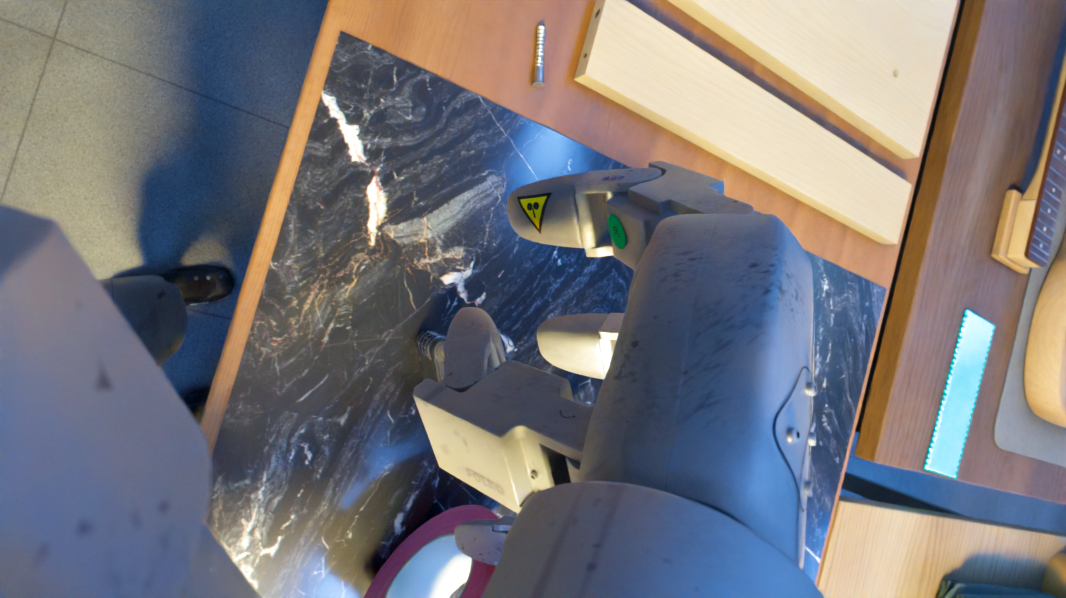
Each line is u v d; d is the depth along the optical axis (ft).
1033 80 2.750
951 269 2.559
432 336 1.378
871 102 2.120
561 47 1.585
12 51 3.148
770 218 0.430
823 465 2.250
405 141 1.406
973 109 2.536
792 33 1.905
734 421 0.319
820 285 2.156
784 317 0.356
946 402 2.604
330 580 1.409
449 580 1.455
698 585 0.242
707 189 0.526
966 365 2.656
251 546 1.320
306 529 1.373
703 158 1.850
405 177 1.413
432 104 1.429
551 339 0.747
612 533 0.263
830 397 2.236
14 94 3.166
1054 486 3.208
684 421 0.325
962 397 2.663
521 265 1.578
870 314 2.310
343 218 1.354
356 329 1.389
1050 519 9.505
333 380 1.374
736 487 0.299
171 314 1.914
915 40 2.211
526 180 1.564
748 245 0.403
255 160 3.732
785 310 0.361
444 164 1.456
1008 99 2.661
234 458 1.289
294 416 1.340
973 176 2.579
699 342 0.349
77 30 3.267
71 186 3.312
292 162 1.298
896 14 2.145
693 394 0.332
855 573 2.413
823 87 1.995
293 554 1.364
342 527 1.412
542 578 0.254
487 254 1.529
